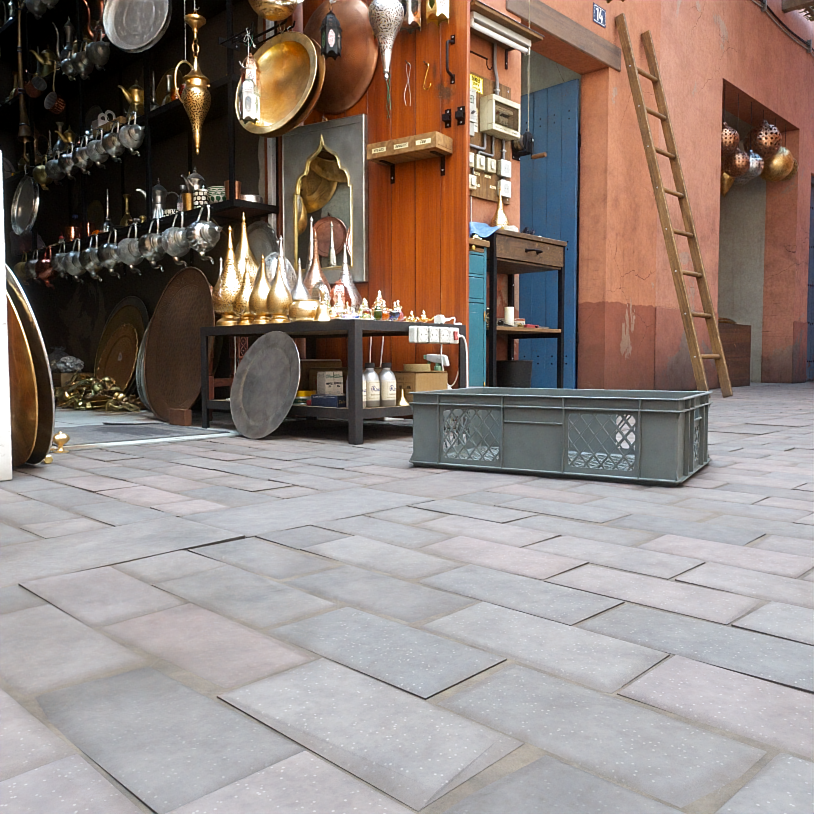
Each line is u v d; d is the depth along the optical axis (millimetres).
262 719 527
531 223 5251
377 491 1424
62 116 4627
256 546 1008
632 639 675
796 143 7488
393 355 2885
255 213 3187
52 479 1580
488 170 3924
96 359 4269
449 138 2675
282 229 3157
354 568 898
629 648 648
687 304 4606
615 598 796
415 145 2652
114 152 3546
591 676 594
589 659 625
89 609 752
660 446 1474
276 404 2333
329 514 1209
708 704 544
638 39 5087
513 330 3640
